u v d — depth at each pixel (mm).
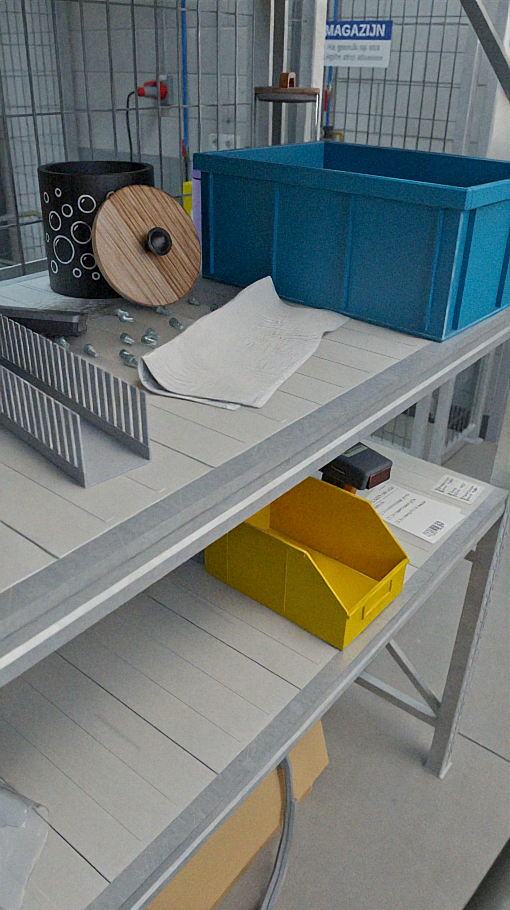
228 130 3333
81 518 484
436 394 2661
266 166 860
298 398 662
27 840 661
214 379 687
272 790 1343
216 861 1228
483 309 860
